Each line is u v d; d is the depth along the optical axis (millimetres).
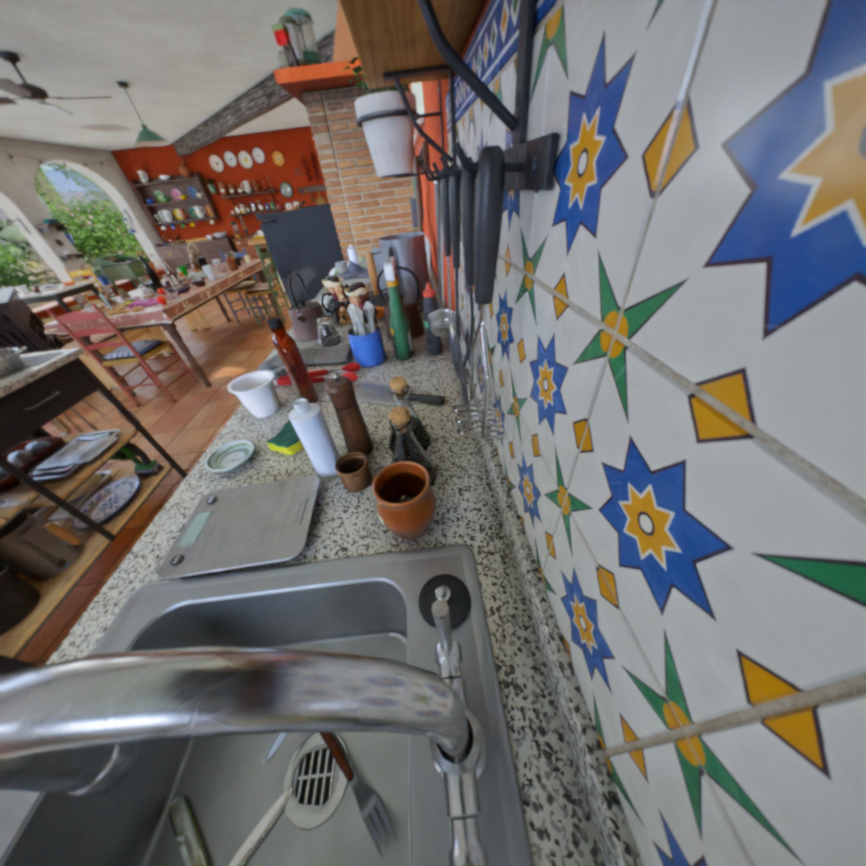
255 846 359
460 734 164
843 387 75
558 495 266
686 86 106
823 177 74
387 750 413
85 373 1476
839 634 81
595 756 239
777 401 89
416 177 1183
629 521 168
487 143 344
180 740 426
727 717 122
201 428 2465
